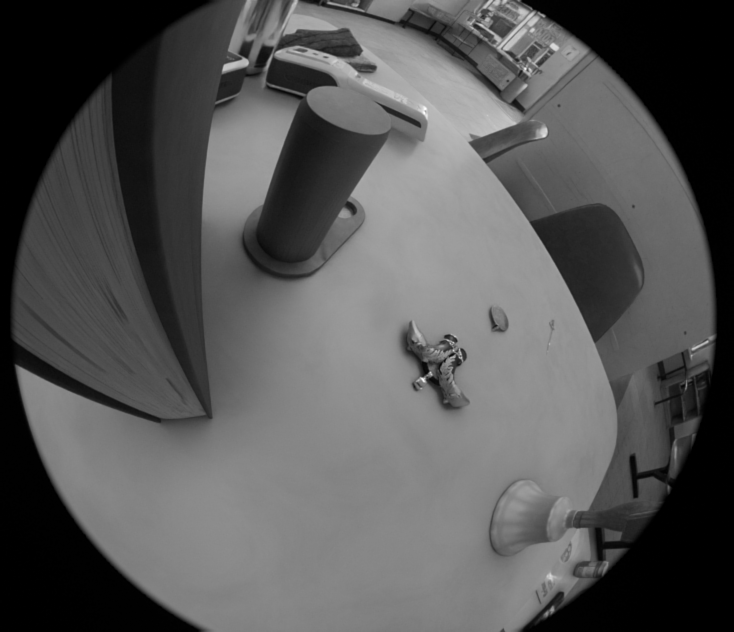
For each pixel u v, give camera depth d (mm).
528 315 338
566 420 311
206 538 139
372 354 235
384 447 212
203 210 217
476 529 214
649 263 607
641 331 672
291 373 205
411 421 228
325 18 2429
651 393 2415
